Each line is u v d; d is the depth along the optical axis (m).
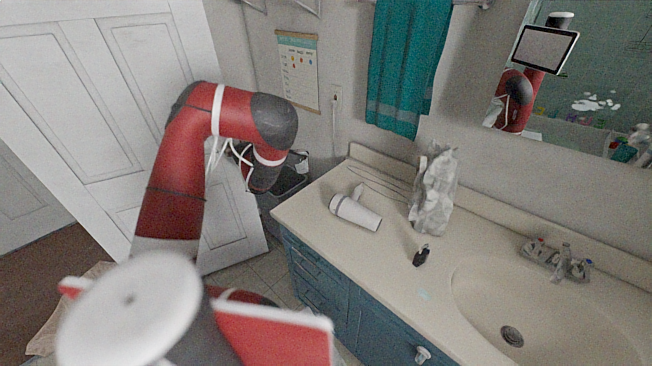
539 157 0.780
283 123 0.505
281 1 1.190
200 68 1.057
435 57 0.788
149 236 0.412
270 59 1.447
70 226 2.197
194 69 1.050
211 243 1.635
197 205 0.460
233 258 1.786
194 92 0.469
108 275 0.178
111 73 0.949
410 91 0.873
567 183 0.762
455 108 0.881
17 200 1.909
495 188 0.917
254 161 0.661
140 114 1.062
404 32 0.795
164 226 0.418
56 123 0.968
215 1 1.301
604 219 0.742
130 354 0.140
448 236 0.919
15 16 0.780
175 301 0.161
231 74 1.520
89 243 2.042
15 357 1.425
